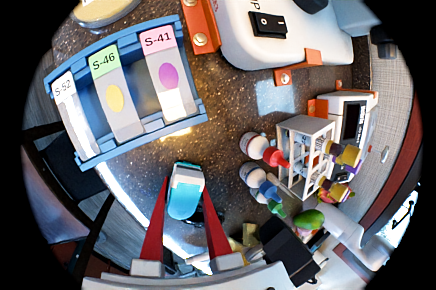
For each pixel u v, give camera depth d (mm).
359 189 290
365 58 160
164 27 65
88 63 54
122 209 1012
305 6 65
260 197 166
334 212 313
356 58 182
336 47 101
